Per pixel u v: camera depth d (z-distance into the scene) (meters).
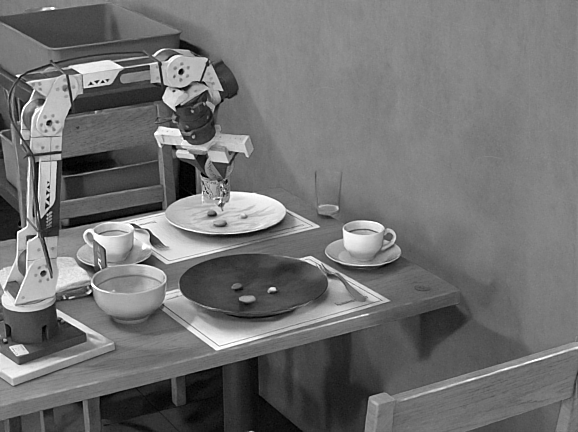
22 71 3.484
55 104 2.057
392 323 2.913
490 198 2.511
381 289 2.447
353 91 2.885
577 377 1.991
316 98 3.034
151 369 2.138
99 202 3.258
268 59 3.207
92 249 2.614
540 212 2.383
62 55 3.247
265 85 3.245
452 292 2.437
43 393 2.049
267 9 3.166
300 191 3.183
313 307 2.369
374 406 1.791
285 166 3.228
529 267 2.440
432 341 2.781
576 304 2.335
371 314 2.348
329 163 3.035
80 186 3.409
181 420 3.460
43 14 3.713
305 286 2.400
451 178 2.615
